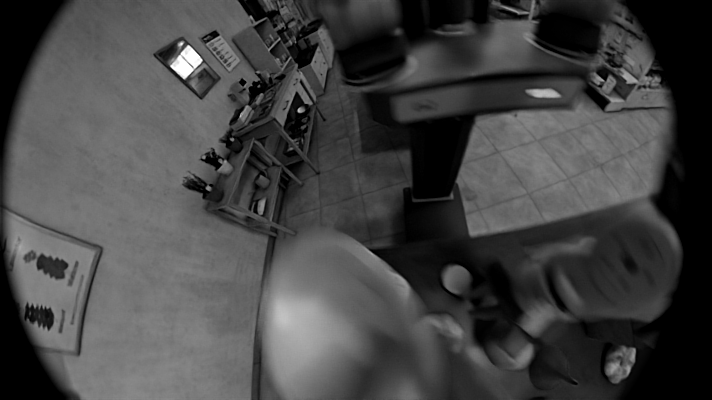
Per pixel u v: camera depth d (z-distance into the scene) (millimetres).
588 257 66
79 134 400
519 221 979
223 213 1198
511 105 211
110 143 554
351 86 277
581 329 162
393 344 85
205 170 1131
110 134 551
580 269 74
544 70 149
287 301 122
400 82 235
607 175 740
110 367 332
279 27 1894
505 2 1653
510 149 1216
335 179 1788
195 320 842
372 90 254
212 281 1032
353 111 2246
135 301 569
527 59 167
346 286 128
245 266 1330
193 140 1053
